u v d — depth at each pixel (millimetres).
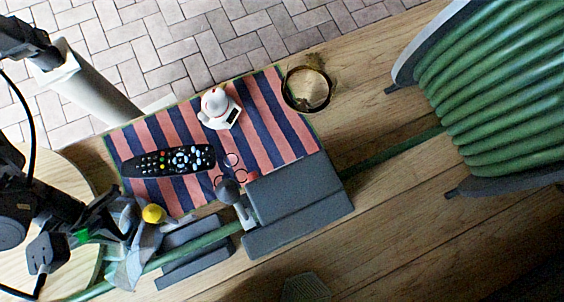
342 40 741
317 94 705
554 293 534
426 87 545
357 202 651
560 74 337
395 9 1717
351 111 699
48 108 1489
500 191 398
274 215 436
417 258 631
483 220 655
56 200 445
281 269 613
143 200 620
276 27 1655
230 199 352
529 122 370
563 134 345
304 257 620
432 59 460
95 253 556
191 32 1622
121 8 1642
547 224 659
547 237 653
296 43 1636
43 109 1486
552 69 343
